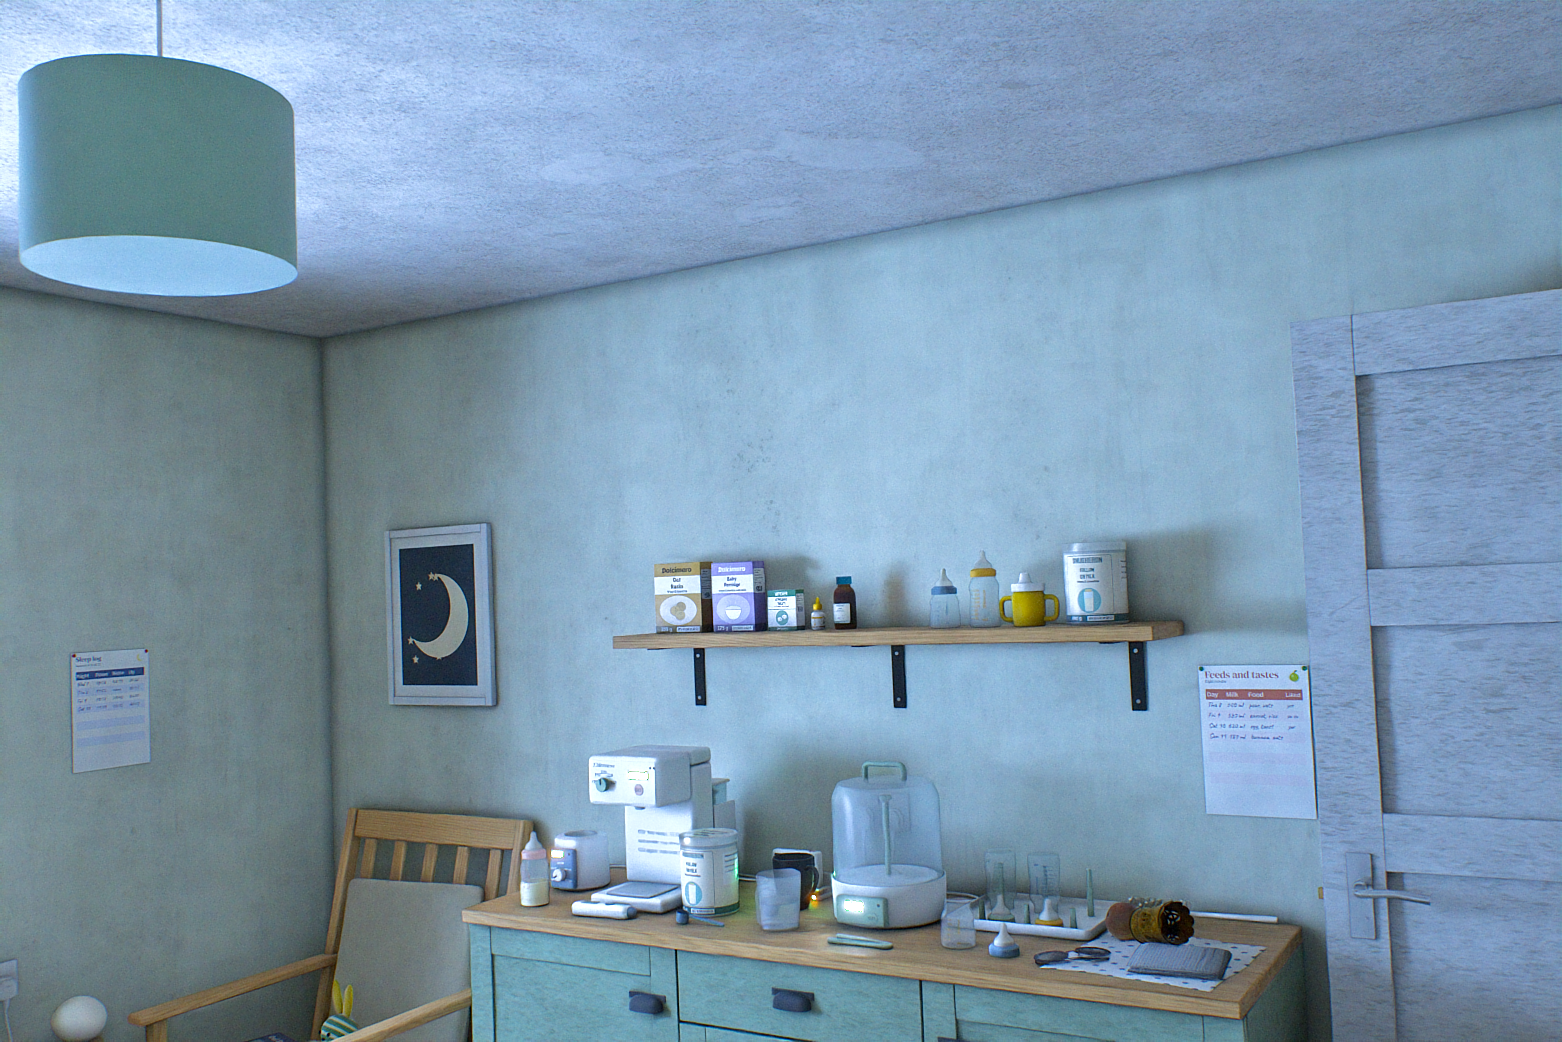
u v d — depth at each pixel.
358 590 4.017
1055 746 2.897
